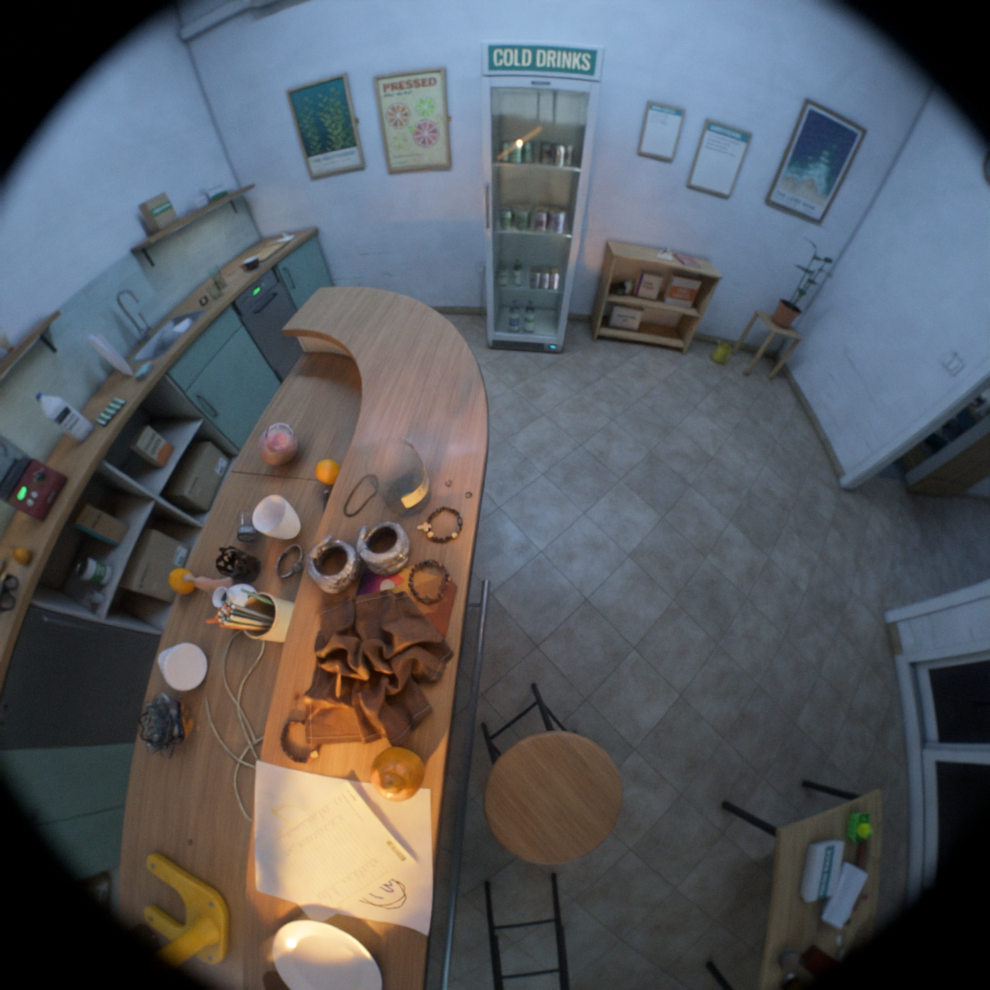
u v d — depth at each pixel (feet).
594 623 4.585
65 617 2.076
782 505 5.636
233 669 1.638
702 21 2.240
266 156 4.655
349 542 1.663
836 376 6.002
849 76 1.990
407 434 2.055
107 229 2.676
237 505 2.294
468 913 2.354
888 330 4.306
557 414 6.744
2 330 1.450
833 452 6.183
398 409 2.172
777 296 6.744
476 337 8.187
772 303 6.964
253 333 5.475
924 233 2.859
